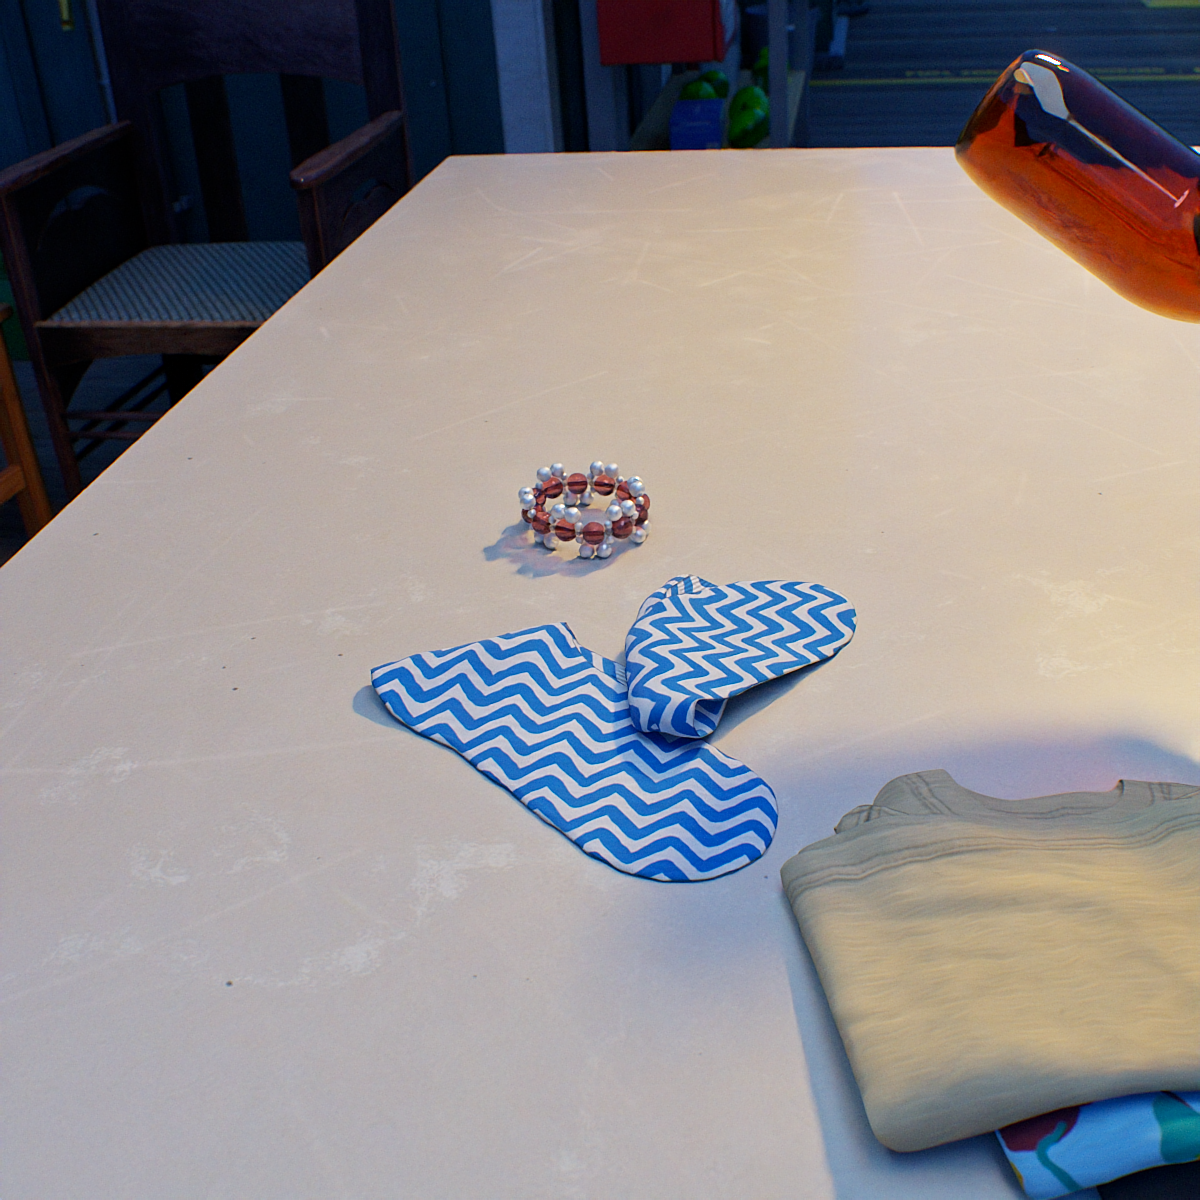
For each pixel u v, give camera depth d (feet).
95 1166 1.391
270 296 7.494
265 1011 1.563
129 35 8.012
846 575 2.312
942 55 19.916
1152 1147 1.264
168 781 1.940
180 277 7.839
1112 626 2.132
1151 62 18.819
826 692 2.032
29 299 7.436
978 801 1.747
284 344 3.424
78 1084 1.484
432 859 1.771
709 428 2.843
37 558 2.538
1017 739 1.908
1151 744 1.879
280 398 3.124
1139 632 2.114
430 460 2.792
